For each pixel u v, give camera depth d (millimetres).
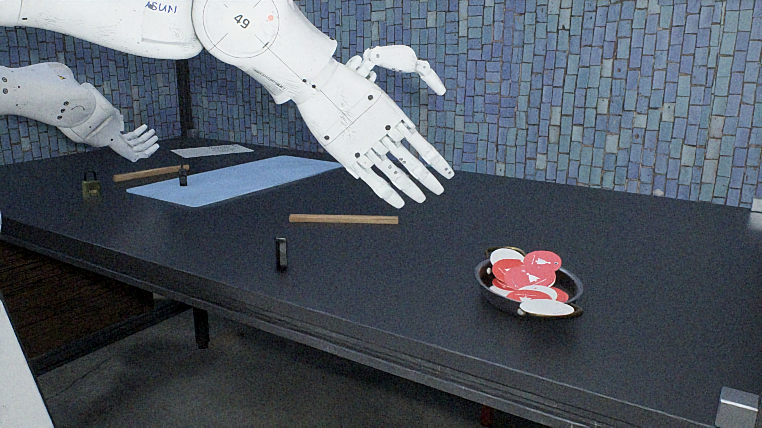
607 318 725
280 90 524
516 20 1397
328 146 581
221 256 923
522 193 1327
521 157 1464
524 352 644
